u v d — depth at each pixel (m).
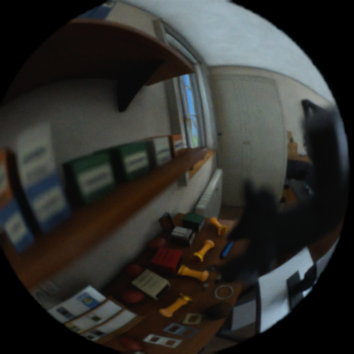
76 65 0.124
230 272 0.061
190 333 0.080
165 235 0.576
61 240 0.073
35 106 0.107
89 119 0.278
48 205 0.086
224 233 0.517
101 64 0.178
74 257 0.073
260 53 0.633
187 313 0.183
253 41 0.403
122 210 0.133
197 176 1.069
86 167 0.135
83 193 0.133
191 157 0.310
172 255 0.390
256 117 1.331
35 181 0.071
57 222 0.094
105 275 0.308
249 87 1.189
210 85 1.474
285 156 1.239
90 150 0.298
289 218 0.063
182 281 0.326
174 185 0.721
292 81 0.749
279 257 0.058
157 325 0.132
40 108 0.127
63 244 0.069
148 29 0.337
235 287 0.238
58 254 0.057
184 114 1.115
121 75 0.285
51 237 0.072
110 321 0.091
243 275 0.058
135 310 0.197
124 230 0.414
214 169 1.732
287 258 0.306
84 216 0.116
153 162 0.270
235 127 1.556
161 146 0.273
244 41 0.523
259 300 0.114
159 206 0.603
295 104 1.038
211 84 1.459
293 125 1.295
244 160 1.641
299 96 0.828
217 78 1.370
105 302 0.143
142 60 0.222
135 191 0.166
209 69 1.788
